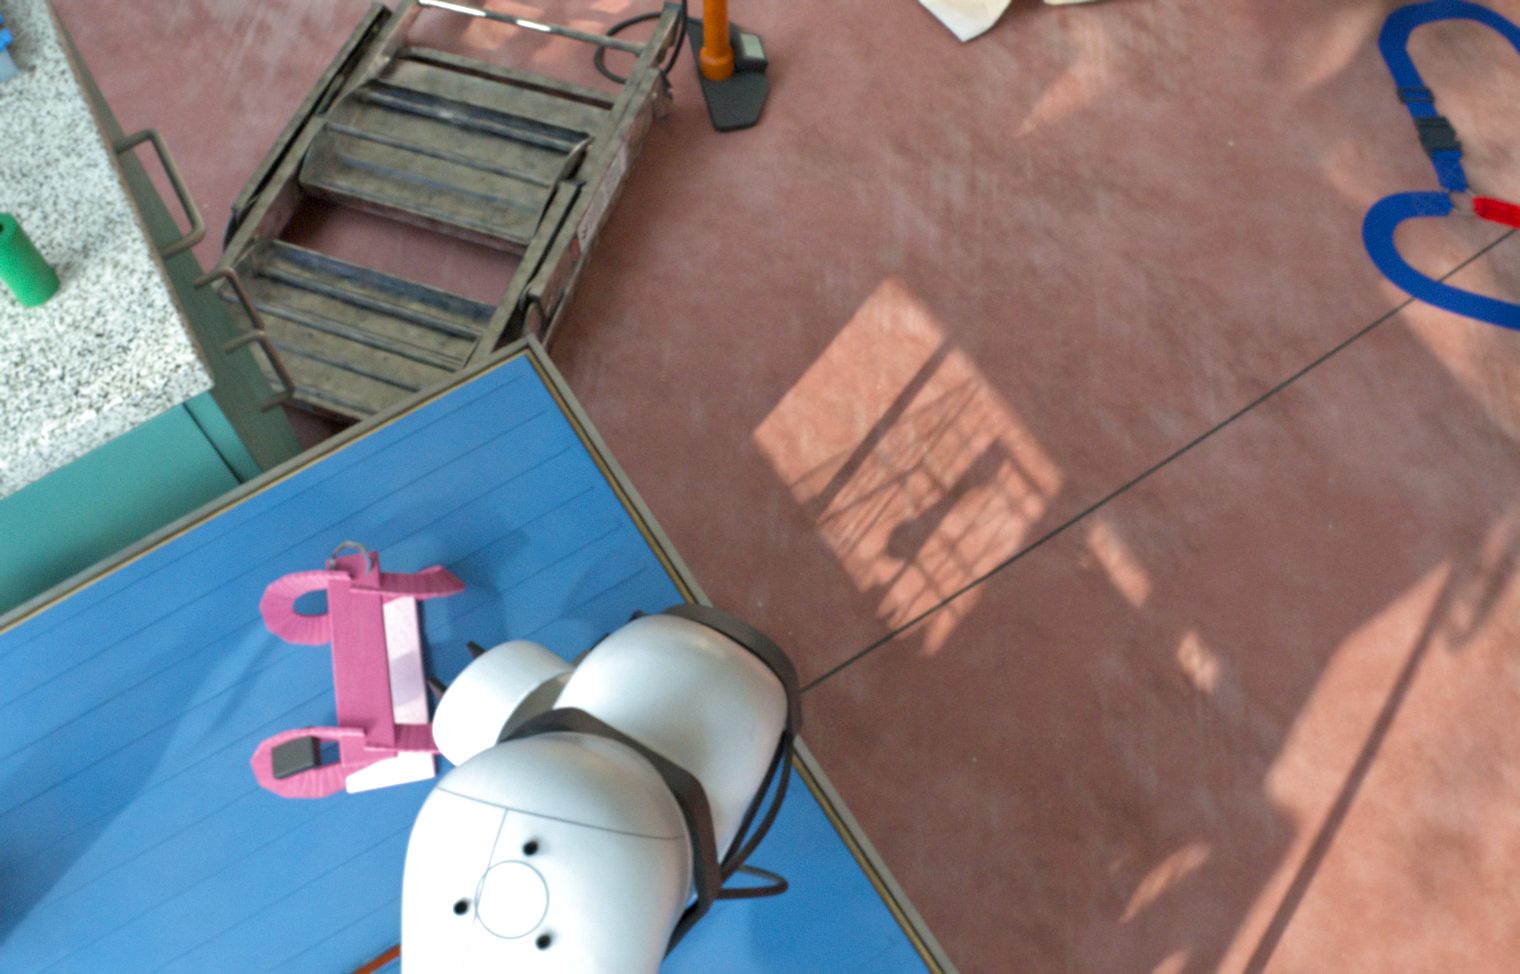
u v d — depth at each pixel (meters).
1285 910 1.400
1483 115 1.979
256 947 0.651
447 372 1.711
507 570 0.753
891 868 1.439
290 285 1.787
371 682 0.670
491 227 1.797
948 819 1.464
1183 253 1.845
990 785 1.482
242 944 0.652
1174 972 1.373
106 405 0.721
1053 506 1.653
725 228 1.879
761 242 1.866
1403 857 1.423
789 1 2.109
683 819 0.388
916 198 1.900
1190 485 1.664
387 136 1.830
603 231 1.881
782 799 0.497
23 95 0.845
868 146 1.951
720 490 1.674
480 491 0.778
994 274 1.831
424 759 0.696
